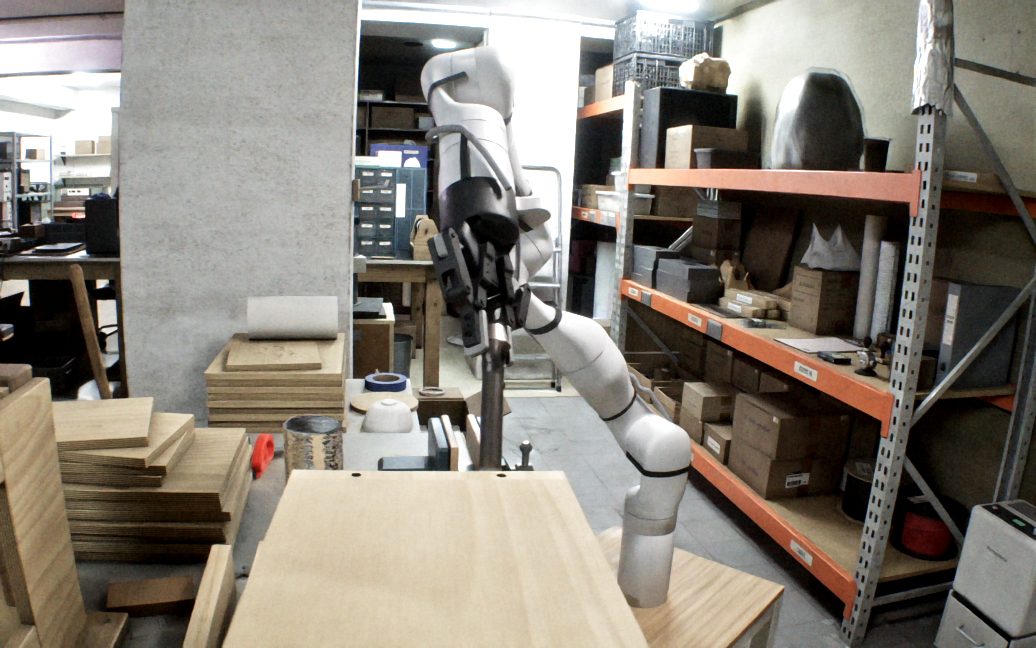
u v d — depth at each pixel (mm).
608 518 2971
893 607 2282
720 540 2798
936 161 1783
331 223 2037
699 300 3467
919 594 2113
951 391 2036
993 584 1767
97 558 904
